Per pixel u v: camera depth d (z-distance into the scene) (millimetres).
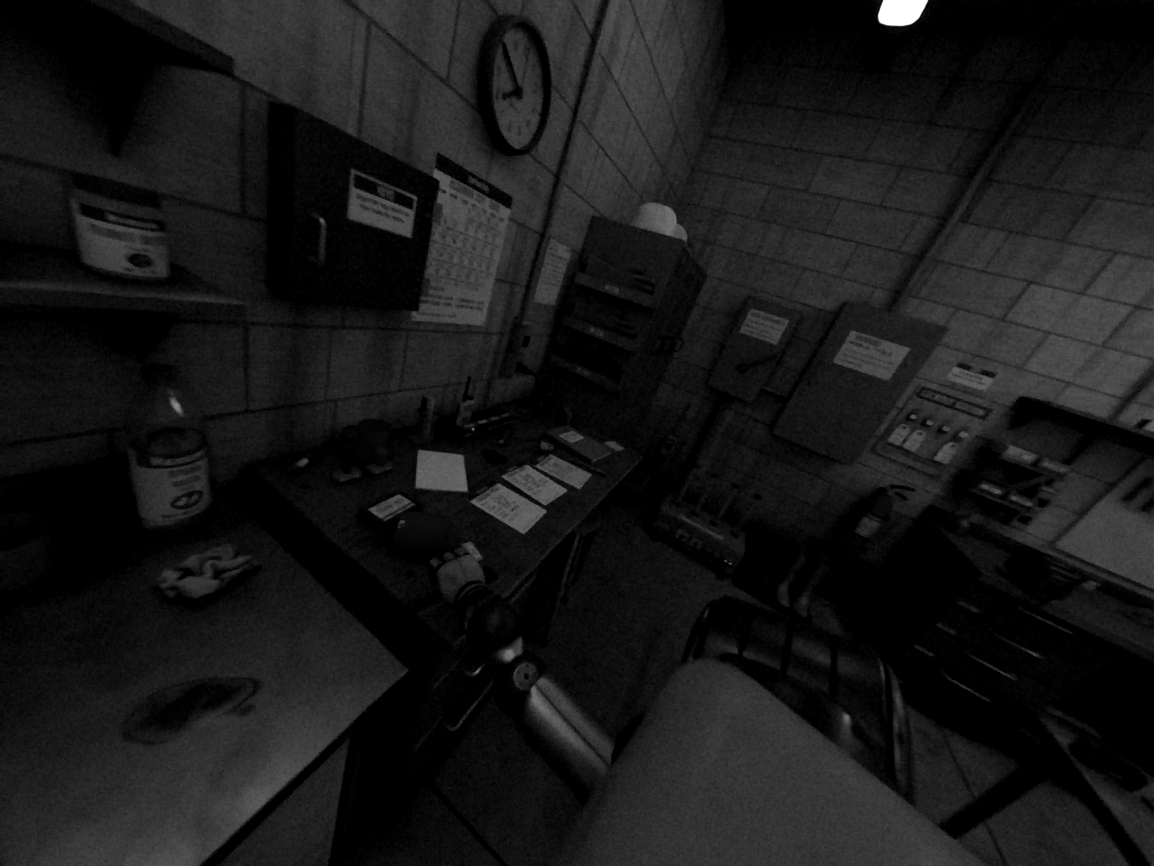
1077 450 1961
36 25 440
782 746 111
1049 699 1720
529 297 1514
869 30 2009
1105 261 1796
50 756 392
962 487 2200
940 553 2039
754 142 2340
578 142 1384
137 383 652
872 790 108
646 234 1598
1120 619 1722
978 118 1892
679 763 101
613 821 91
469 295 1247
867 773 114
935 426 2199
